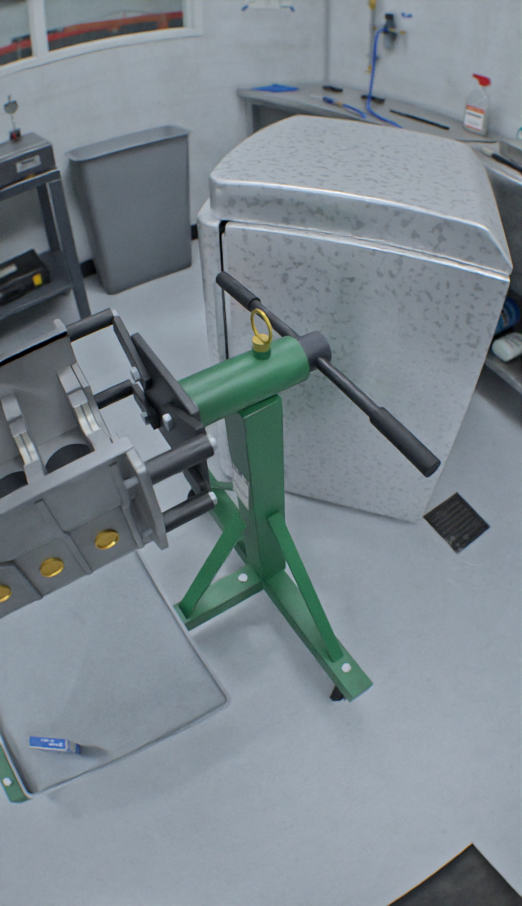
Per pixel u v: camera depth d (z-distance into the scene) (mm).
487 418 1787
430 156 1032
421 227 811
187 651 1106
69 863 855
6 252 2084
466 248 809
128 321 2181
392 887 823
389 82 1942
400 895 803
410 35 1631
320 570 1419
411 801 982
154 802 997
